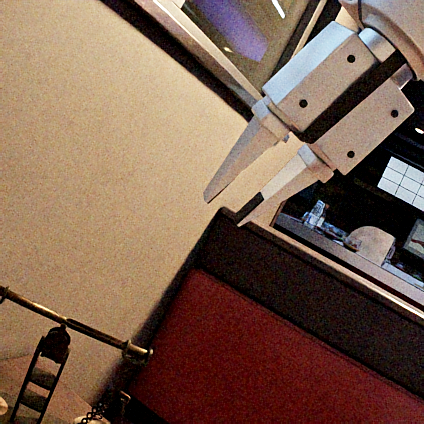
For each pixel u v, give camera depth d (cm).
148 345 112.5
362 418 88.1
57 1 43.7
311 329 98.1
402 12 27.8
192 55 66.9
